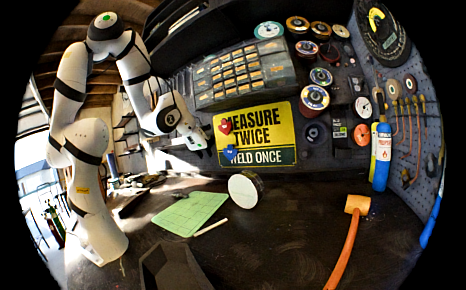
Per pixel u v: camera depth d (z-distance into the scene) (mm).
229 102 570
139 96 359
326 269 132
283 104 563
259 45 425
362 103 335
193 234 319
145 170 1407
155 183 850
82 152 156
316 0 171
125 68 228
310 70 457
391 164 231
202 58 706
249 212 410
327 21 286
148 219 400
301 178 561
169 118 376
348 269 103
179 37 470
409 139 115
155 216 420
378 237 115
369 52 188
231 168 778
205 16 336
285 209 383
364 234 154
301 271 154
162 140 1056
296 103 535
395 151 203
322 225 258
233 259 226
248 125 670
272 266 188
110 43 147
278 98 570
